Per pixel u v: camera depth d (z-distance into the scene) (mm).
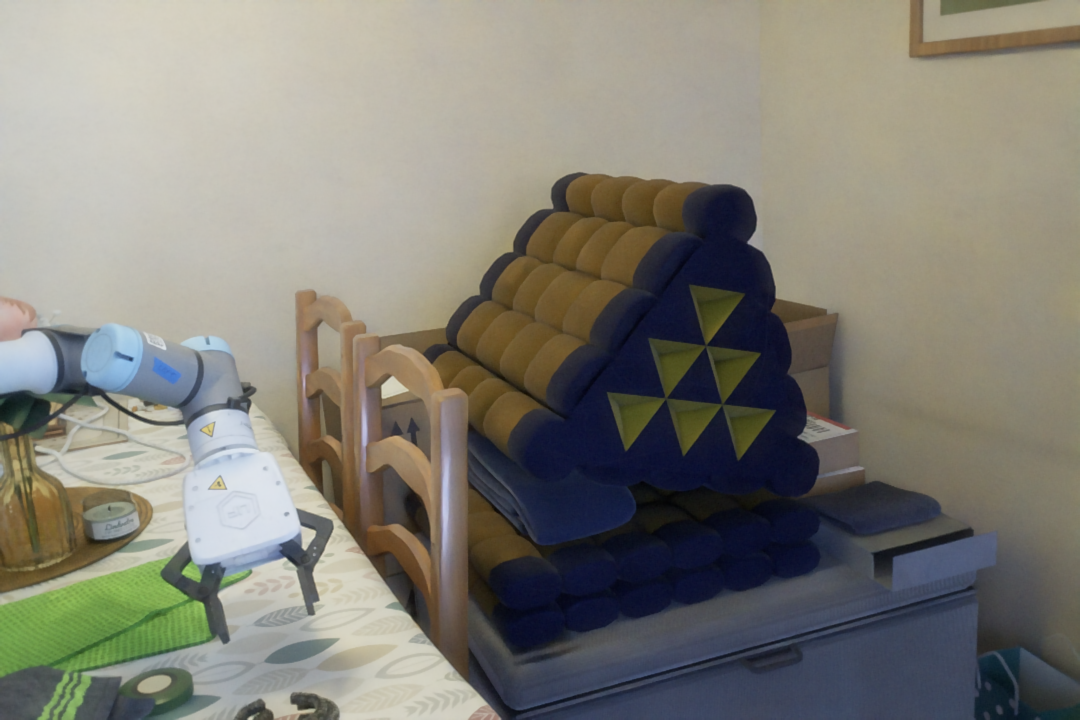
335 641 1058
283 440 2233
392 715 919
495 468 1640
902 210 2135
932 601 1614
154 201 2077
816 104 2346
